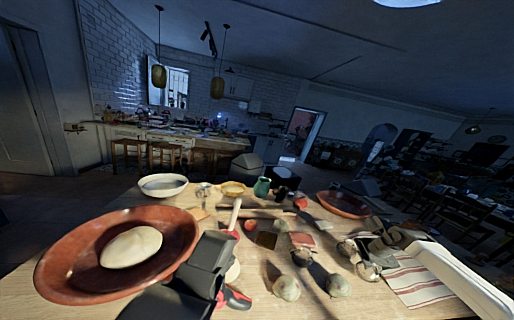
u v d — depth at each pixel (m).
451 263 0.325
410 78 2.877
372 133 5.983
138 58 2.881
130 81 2.800
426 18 1.470
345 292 0.483
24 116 1.705
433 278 0.617
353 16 1.600
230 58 3.436
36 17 1.435
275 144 4.178
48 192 1.733
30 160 1.940
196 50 3.303
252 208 0.894
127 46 2.564
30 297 0.384
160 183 0.939
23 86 1.597
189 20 2.195
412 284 0.569
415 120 4.878
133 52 2.731
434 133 5.184
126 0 1.982
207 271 0.193
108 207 0.729
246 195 1.055
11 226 1.269
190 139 2.687
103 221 0.578
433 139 5.163
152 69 2.237
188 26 2.365
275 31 2.106
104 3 2.039
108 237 0.567
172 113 4.063
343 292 0.483
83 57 1.944
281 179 2.478
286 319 0.426
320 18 1.711
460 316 0.531
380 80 3.227
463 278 0.296
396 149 5.054
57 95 1.717
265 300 0.462
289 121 4.411
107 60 2.254
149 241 0.522
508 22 1.364
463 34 1.590
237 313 0.421
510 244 1.504
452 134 5.288
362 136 4.920
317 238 0.759
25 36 1.452
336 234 0.813
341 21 1.702
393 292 0.553
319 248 0.698
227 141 2.450
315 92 4.145
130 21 2.518
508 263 1.857
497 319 0.248
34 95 1.653
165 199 0.862
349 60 2.578
